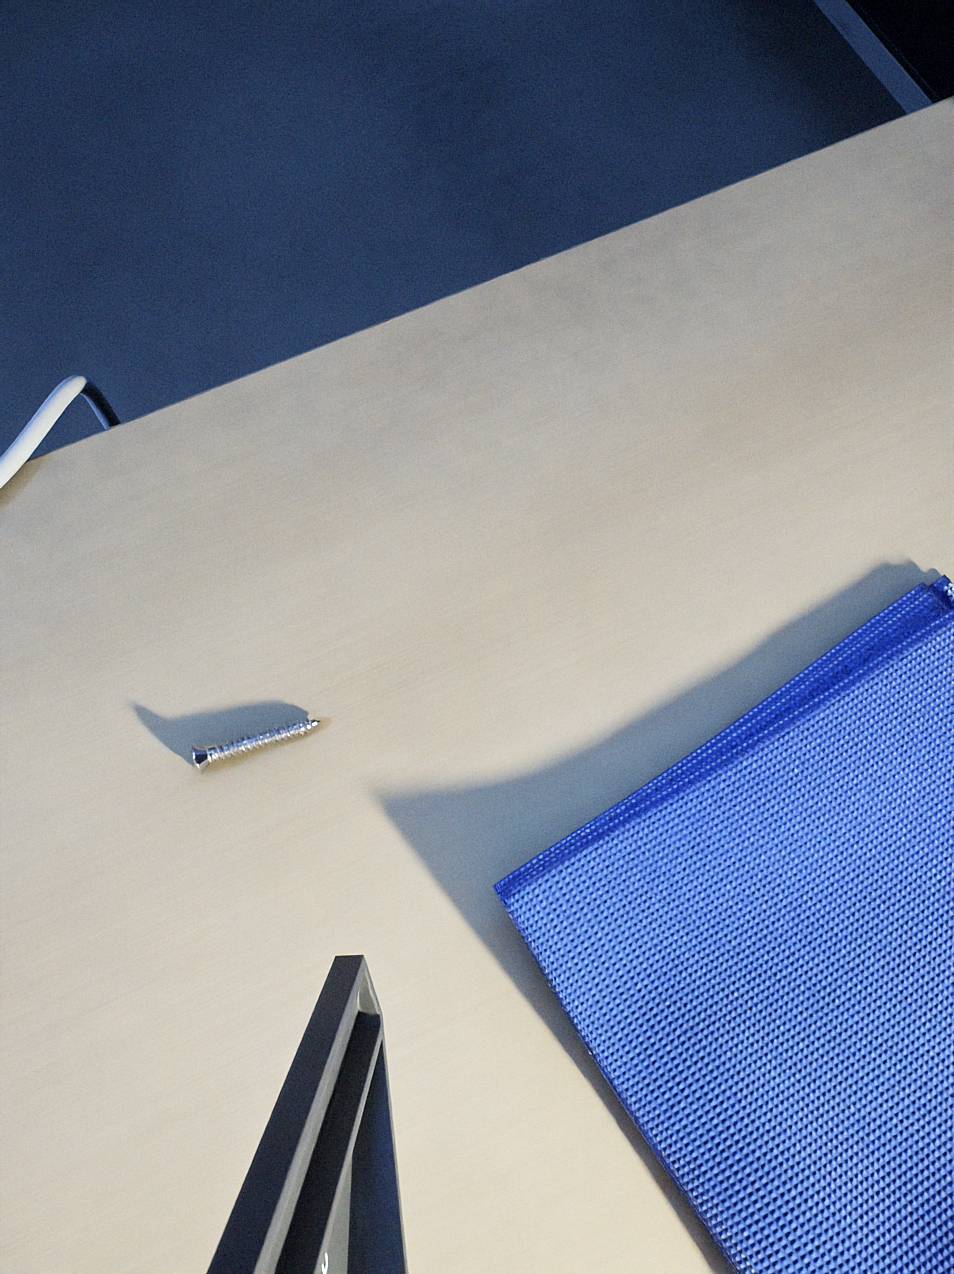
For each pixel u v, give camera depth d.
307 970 0.239
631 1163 0.222
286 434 0.294
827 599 0.270
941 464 0.284
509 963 0.238
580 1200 0.220
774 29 1.606
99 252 1.479
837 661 0.257
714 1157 0.216
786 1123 0.218
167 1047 0.234
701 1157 0.216
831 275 0.309
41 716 0.264
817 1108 0.220
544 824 0.250
